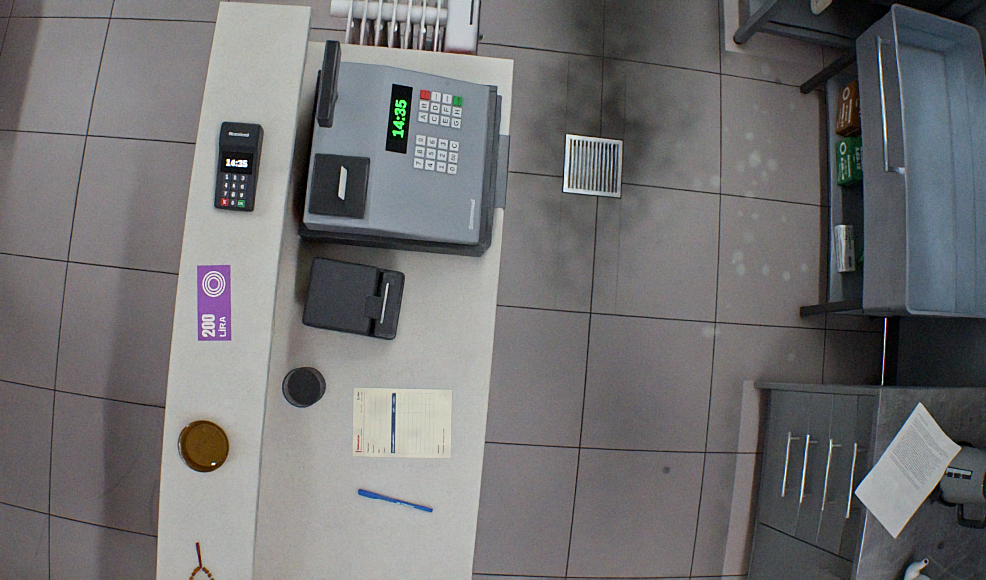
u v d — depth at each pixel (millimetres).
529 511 2592
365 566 1674
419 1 2842
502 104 1839
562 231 2736
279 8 1666
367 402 1728
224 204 1574
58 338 2616
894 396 1790
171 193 2706
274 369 1732
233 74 1641
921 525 1741
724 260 2743
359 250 1777
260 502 1686
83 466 2552
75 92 2747
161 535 1495
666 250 2740
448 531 1693
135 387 2603
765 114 2831
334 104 1552
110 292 2647
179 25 2798
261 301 1574
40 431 2562
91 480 2546
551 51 2834
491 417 2635
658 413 2655
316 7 2824
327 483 1699
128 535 2523
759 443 2650
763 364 2693
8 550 2486
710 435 2650
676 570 2574
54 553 2497
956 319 2262
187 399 1539
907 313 2120
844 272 2576
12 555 2484
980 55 2127
